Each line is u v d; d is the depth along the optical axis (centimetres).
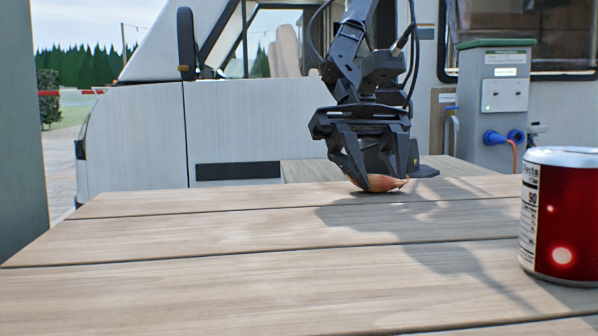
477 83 206.0
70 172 520.6
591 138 262.4
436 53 244.2
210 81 246.0
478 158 210.3
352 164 57.2
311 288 31.1
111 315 28.0
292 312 27.9
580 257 29.8
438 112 212.3
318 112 59.1
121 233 44.4
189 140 248.9
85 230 45.6
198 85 245.5
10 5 47.5
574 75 254.4
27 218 50.1
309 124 60.9
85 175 244.9
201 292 30.9
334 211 50.5
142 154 246.9
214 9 241.3
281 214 49.6
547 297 29.2
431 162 114.2
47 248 40.4
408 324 26.3
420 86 245.6
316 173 101.7
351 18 73.2
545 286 30.8
